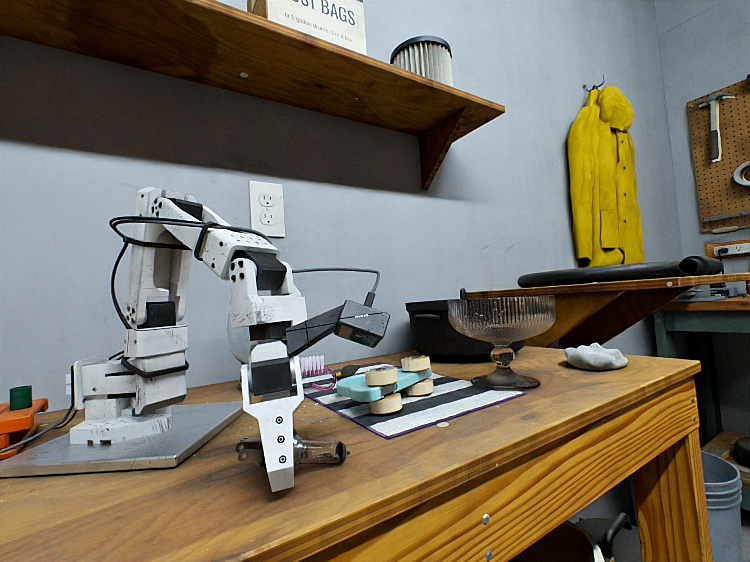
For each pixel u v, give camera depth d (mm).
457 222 1043
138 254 359
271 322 285
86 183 586
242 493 262
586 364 563
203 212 376
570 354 581
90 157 591
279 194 756
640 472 618
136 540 215
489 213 1123
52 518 246
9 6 495
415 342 771
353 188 861
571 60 1484
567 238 1355
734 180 1774
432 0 1064
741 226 1758
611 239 1356
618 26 1765
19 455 336
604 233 1355
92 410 386
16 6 496
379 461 298
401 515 261
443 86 771
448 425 370
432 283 972
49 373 543
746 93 1730
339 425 392
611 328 1121
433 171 945
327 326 303
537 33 1361
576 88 1487
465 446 316
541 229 1268
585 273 808
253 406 256
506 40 1249
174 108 665
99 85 606
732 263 1808
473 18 1161
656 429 494
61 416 507
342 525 227
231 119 720
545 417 374
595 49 1610
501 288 1125
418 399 465
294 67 662
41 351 540
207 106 697
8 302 525
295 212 777
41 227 551
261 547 202
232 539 210
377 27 942
